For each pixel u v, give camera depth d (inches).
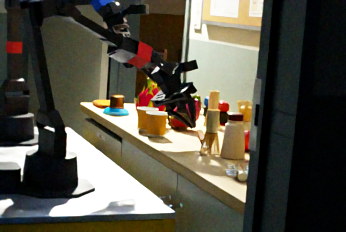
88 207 64.86
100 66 147.93
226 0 98.52
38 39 66.83
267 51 46.99
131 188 72.66
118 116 93.27
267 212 47.62
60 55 163.41
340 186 47.03
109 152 91.55
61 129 68.25
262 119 47.52
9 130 89.25
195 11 109.16
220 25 100.24
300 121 44.73
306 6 43.66
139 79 179.92
